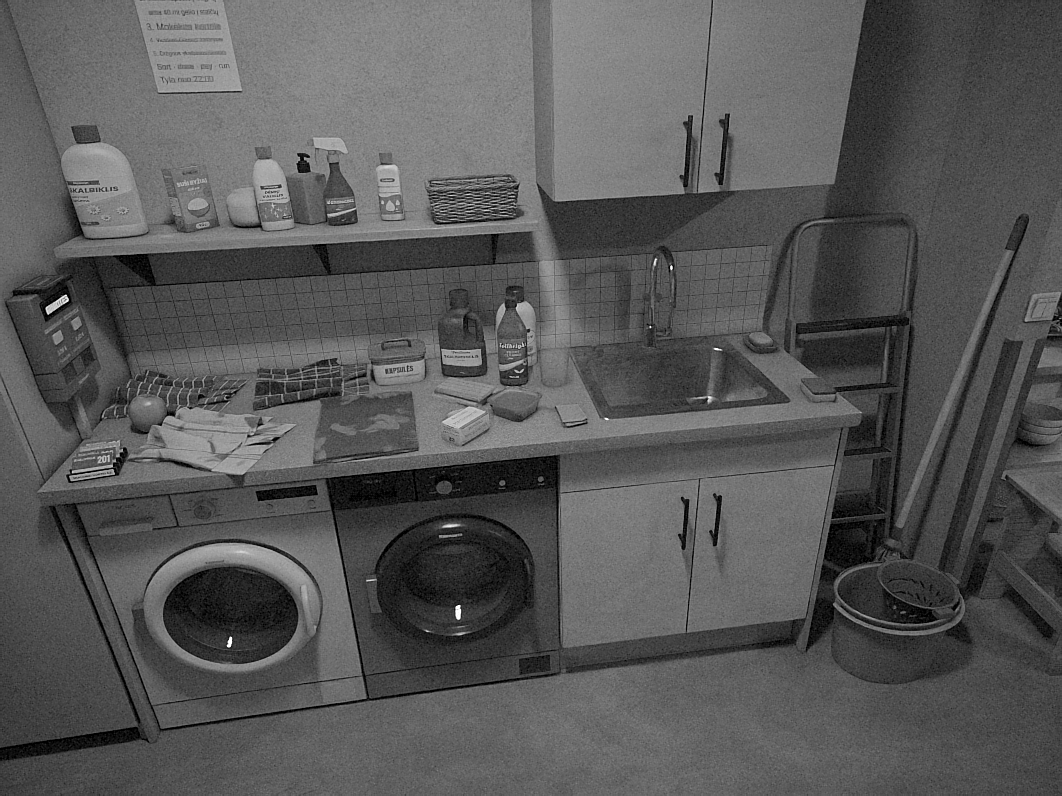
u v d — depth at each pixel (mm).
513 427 1830
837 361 2496
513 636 2121
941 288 2283
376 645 2061
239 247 1800
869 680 2177
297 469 1689
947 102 2143
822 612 2444
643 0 1607
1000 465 2216
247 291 2091
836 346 2468
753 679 2196
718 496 1906
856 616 2095
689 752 1978
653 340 2256
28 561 1744
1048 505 2141
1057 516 2094
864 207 2254
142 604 1865
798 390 1975
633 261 2215
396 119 1949
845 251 2312
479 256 2150
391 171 1882
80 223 1810
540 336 2284
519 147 2025
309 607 1858
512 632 2113
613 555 1997
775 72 1716
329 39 1843
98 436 1857
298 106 1902
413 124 1960
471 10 1858
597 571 2015
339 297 2136
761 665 2244
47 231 1783
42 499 1633
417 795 1889
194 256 2036
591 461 1844
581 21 1608
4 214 1619
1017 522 2336
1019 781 1888
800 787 1880
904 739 2001
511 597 2007
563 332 2289
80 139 1731
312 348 2196
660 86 1693
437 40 1878
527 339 2137
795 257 2254
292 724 2101
